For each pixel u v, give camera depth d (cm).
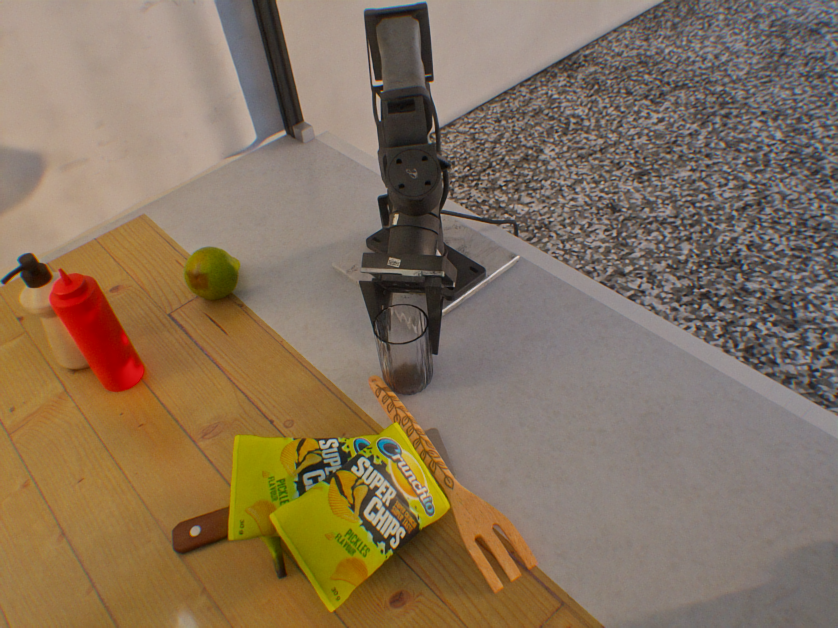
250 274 105.4
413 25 94.3
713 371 84.3
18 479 82.4
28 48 99.1
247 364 92.2
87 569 73.3
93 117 110.2
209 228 114.8
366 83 232.9
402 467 70.8
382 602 68.0
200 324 98.5
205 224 115.7
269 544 70.4
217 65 118.5
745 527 70.0
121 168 117.4
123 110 112.5
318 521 65.2
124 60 108.6
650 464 76.1
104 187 116.6
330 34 214.1
